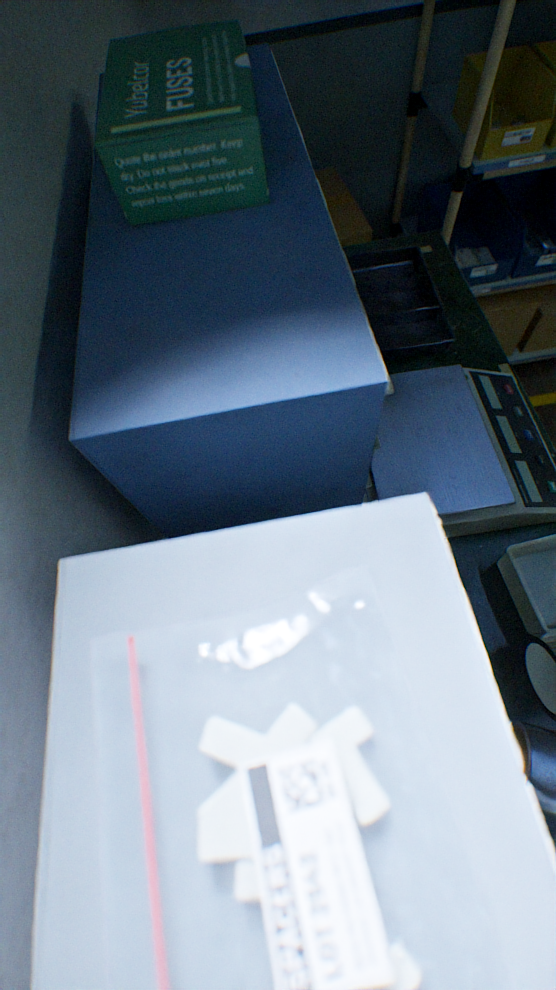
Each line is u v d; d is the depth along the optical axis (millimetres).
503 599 659
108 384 227
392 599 167
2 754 174
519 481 660
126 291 259
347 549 177
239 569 177
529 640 583
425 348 856
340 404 224
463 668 154
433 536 176
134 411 218
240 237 273
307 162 304
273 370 222
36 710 200
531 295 1507
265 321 238
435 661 156
